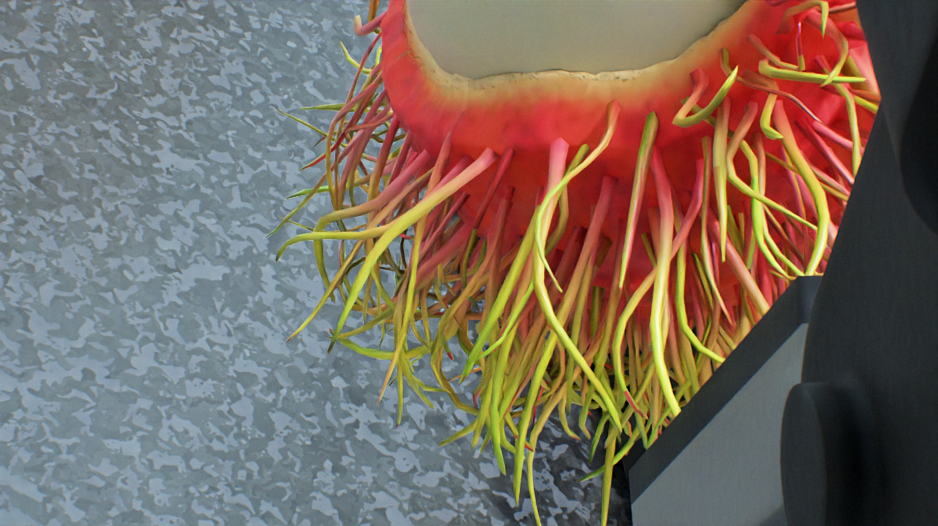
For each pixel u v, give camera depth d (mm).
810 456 61
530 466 123
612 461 143
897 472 58
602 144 108
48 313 258
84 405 251
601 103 110
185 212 280
